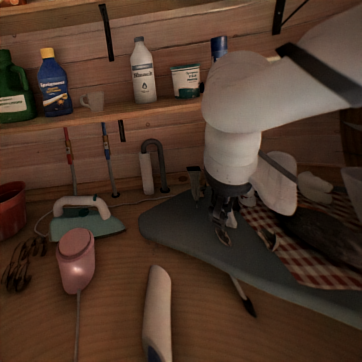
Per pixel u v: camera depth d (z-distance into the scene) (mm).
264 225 633
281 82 187
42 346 552
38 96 962
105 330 538
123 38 907
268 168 320
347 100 181
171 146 986
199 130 969
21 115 798
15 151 1012
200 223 646
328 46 176
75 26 904
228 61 245
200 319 538
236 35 893
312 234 570
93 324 549
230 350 515
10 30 836
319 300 515
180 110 690
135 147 992
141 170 945
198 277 597
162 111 692
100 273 631
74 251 590
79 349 530
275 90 191
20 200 841
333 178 968
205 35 896
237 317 546
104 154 1003
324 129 953
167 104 732
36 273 675
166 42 905
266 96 195
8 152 1014
